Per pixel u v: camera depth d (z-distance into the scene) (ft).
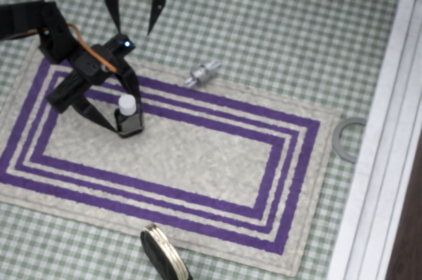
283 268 5.444
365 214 3.085
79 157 5.708
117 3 5.345
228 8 6.084
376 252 3.006
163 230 5.535
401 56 3.261
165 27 6.039
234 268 5.463
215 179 5.644
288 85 5.878
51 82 5.893
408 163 3.113
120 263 5.483
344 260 2.998
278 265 5.451
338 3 6.088
